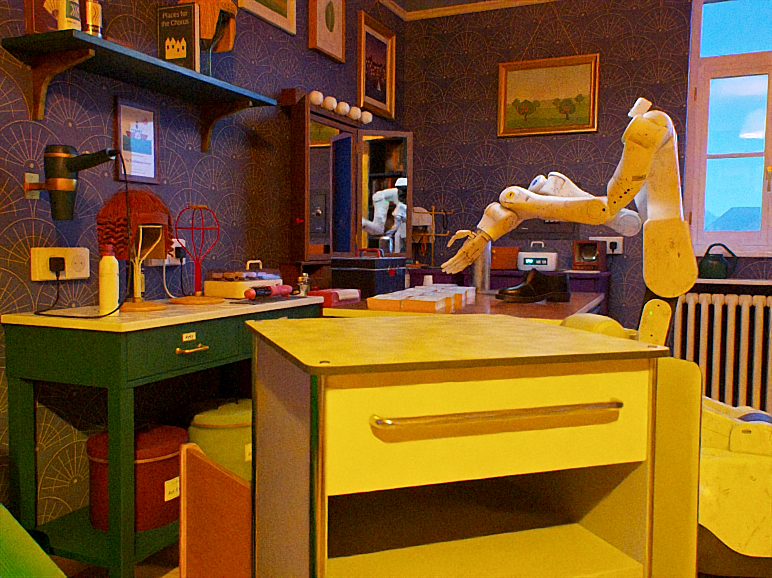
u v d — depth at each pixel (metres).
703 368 3.572
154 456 1.952
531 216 2.367
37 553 0.863
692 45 3.828
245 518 1.591
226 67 2.737
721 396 3.712
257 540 1.085
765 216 3.724
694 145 3.838
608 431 0.848
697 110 3.823
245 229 2.884
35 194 1.973
